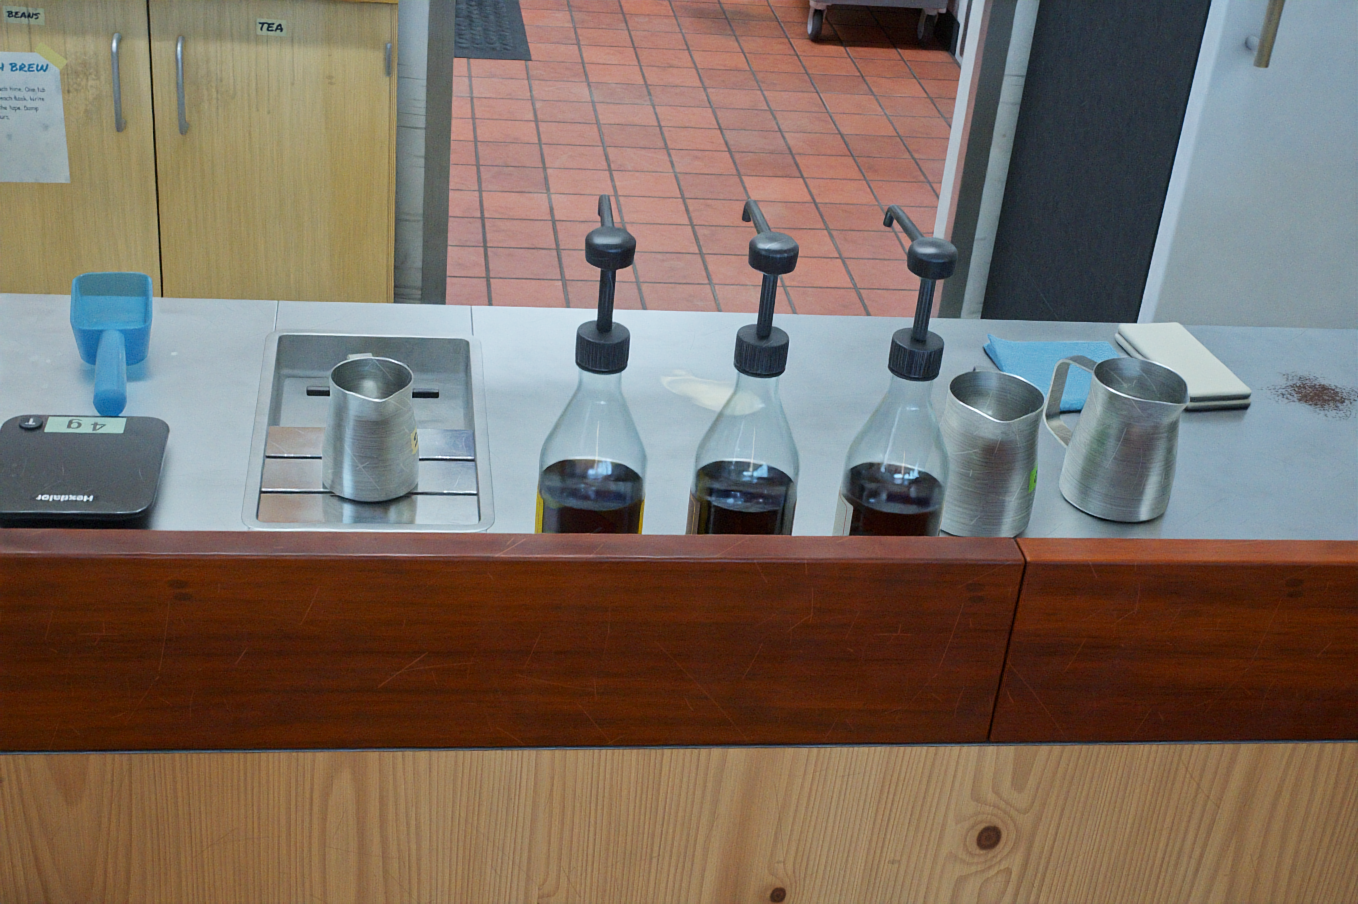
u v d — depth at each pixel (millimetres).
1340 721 1325
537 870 1299
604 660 1219
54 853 1240
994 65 3551
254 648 1181
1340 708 1319
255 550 1152
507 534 1193
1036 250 3472
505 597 1185
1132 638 1265
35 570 1133
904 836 1326
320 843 1263
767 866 1324
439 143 3491
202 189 2874
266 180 2880
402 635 1190
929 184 4731
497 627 1196
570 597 1191
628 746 1259
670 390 1702
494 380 1688
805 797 1297
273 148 2856
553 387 1687
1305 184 2858
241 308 1767
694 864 1315
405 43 3391
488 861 1290
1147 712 1299
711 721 1255
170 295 2954
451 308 1806
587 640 1209
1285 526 1590
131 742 1205
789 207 4517
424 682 1210
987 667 1261
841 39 5712
